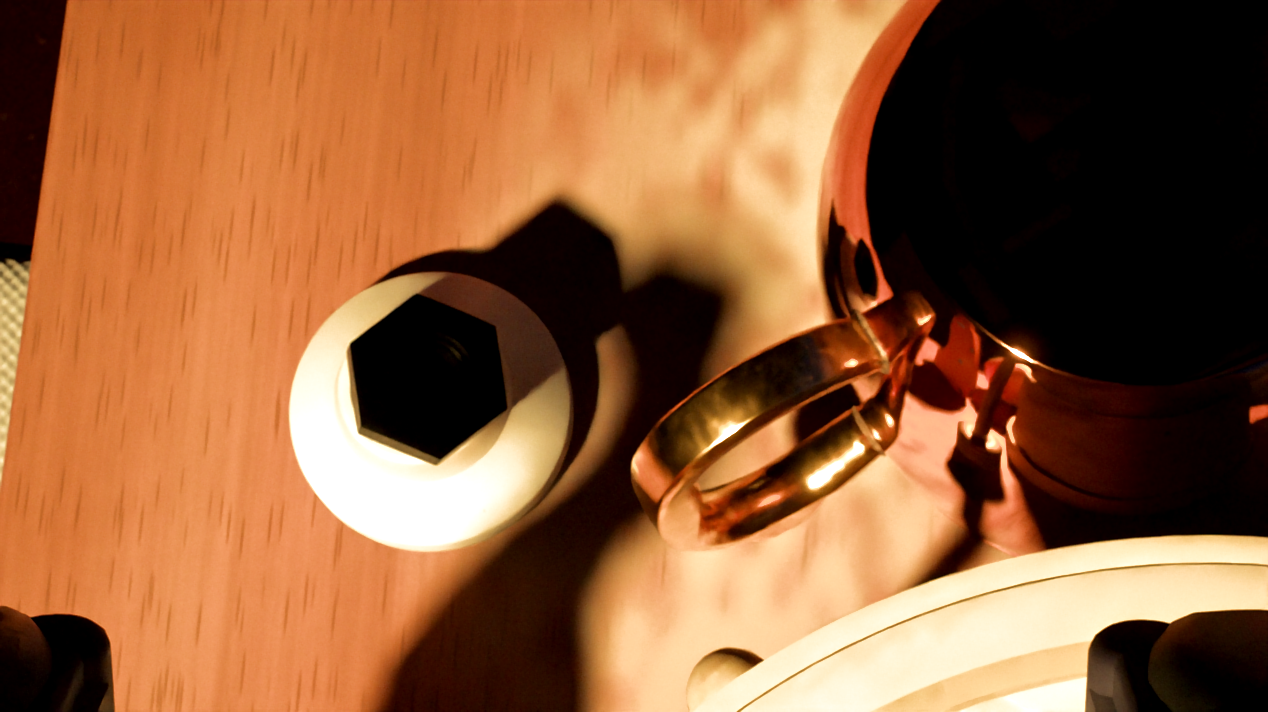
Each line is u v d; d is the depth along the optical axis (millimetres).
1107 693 122
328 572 553
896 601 328
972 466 474
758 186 564
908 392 470
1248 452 457
